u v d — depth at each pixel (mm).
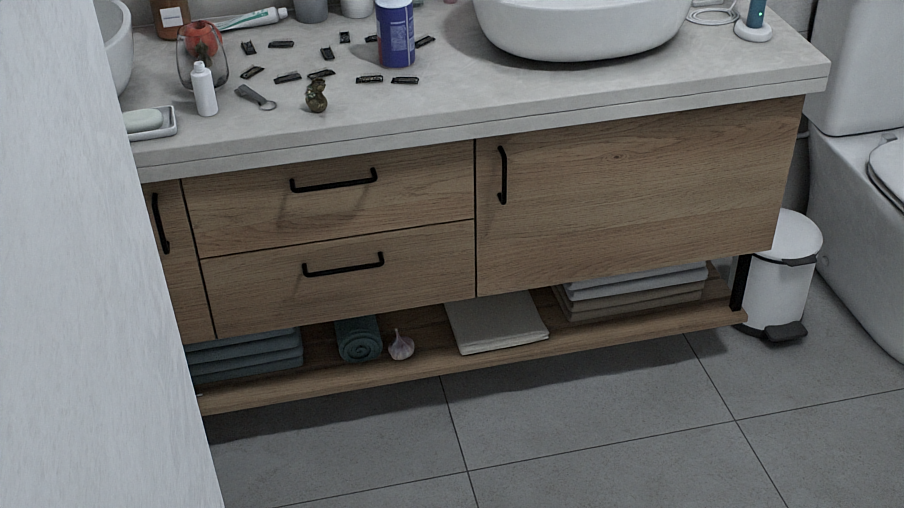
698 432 2122
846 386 2219
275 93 1700
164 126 1614
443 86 1707
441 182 1750
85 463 306
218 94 1702
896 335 2246
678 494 1993
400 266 1845
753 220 1970
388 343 2138
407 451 2098
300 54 1816
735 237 1988
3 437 236
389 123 1627
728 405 2181
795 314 2319
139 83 1740
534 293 2259
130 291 410
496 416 2171
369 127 1623
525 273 1923
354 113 1640
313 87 1617
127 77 1652
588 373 2270
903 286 2159
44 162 304
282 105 1667
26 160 285
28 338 265
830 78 2216
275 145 1606
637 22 1682
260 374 2072
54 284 297
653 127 1779
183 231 1695
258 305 1827
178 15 1840
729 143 1839
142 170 1580
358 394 2233
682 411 2170
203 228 1700
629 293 2167
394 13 1692
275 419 2178
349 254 1802
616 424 2145
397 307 1904
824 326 2377
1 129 265
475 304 2203
